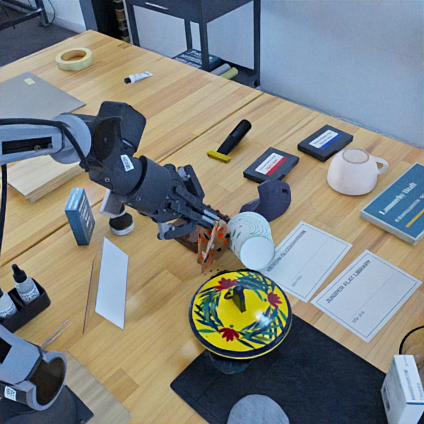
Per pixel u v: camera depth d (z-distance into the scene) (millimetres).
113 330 721
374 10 2211
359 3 2243
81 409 611
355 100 2553
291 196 913
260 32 2659
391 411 568
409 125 2409
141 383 653
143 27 3493
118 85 1309
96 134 547
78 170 1014
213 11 2316
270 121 1113
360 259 783
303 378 636
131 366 674
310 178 948
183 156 1038
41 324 740
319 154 979
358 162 875
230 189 943
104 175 618
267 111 1147
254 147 1042
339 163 891
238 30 2863
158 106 1207
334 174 901
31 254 854
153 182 646
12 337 467
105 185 635
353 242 813
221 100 1203
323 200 897
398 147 1000
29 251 860
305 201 899
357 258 785
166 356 681
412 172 912
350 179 880
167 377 657
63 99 1263
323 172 959
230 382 640
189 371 657
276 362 656
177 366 668
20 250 864
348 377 632
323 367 645
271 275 774
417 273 754
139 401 635
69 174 1000
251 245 696
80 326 731
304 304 728
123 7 3519
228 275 689
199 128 1116
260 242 695
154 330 715
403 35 2180
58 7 4183
